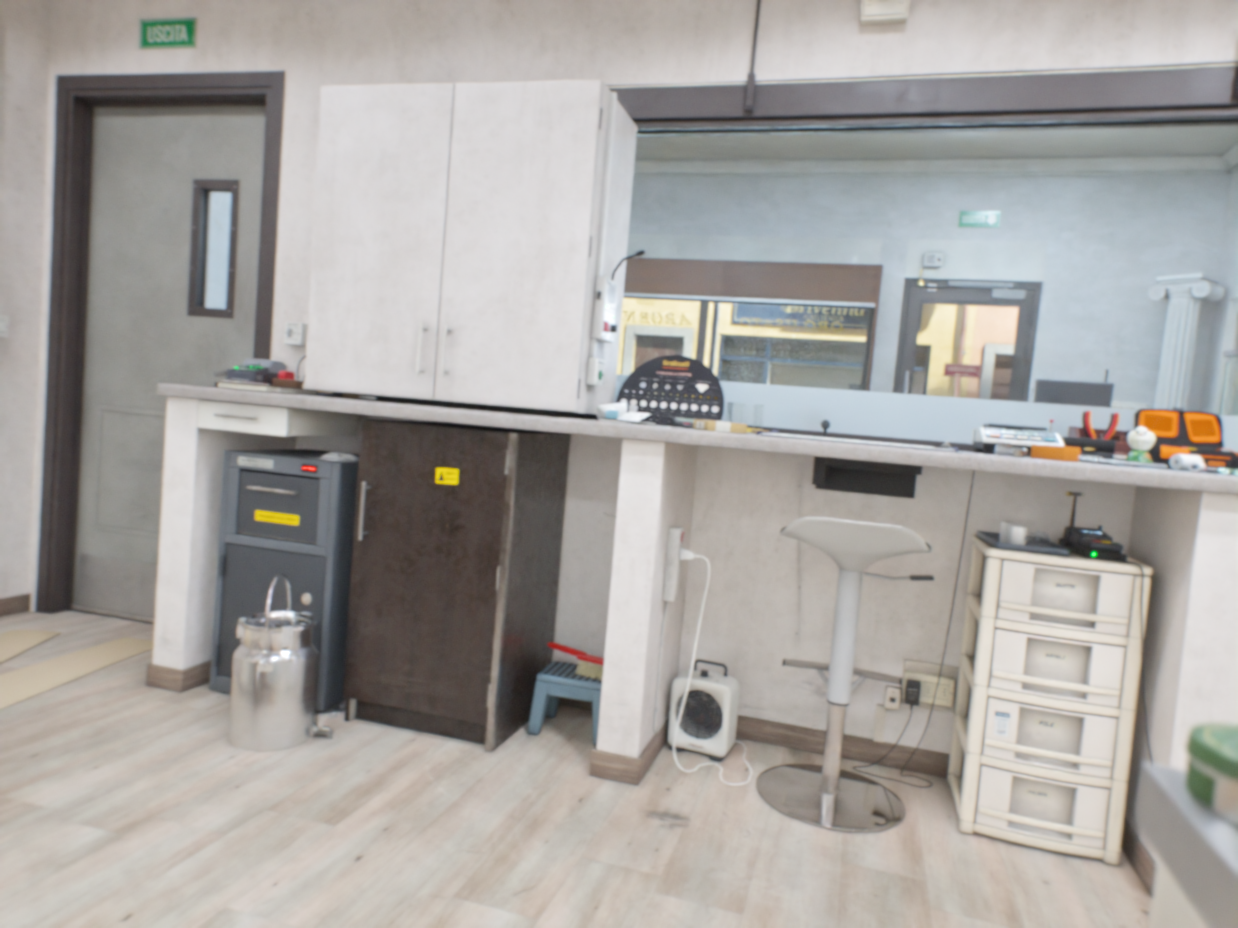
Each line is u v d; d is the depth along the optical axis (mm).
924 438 2617
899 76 2574
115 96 3403
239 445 2950
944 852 2151
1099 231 6422
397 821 2069
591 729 2764
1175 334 6041
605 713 2402
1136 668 2132
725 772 2516
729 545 2792
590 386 2582
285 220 3196
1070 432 2444
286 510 2714
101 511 3592
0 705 2576
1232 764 420
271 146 3193
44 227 3509
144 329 3499
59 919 1617
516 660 2626
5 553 3484
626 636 2377
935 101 2536
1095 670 2152
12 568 3519
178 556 2794
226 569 2782
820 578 2714
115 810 2024
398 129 2592
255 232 3336
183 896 1711
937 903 1914
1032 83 2464
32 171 3442
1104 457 2246
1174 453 2255
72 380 3555
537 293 2485
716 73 2732
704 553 2816
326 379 2693
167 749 2370
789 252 7052
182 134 3413
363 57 3081
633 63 2806
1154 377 6355
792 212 7036
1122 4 2414
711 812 2253
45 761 2248
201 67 3273
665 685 2662
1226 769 423
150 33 3326
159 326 3478
